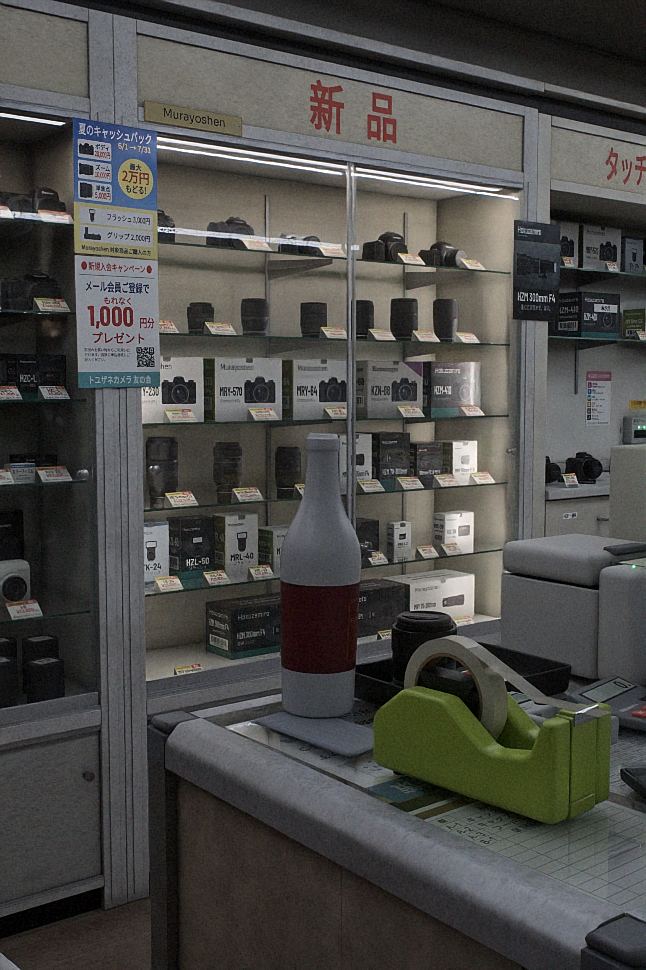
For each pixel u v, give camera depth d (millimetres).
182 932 1096
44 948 2465
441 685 934
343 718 1136
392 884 812
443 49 3723
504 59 3900
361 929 863
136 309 2582
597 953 665
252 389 2975
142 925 2570
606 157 3582
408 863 800
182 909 1094
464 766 884
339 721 1095
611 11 3761
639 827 856
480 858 775
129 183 2549
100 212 2510
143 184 2571
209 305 2882
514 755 851
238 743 1025
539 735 830
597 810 890
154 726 1103
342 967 886
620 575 1200
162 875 1098
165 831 1088
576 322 3950
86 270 2499
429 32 3680
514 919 718
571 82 4120
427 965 803
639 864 789
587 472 3843
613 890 749
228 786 989
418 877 789
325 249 3016
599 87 4217
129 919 2599
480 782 873
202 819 1053
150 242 2592
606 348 4300
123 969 2377
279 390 3029
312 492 1105
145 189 2575
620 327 4344
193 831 1068
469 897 750
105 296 2532
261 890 977
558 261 3458
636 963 647
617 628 1205
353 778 963
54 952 2448
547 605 1283
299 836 904
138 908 2654
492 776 864
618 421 4376
